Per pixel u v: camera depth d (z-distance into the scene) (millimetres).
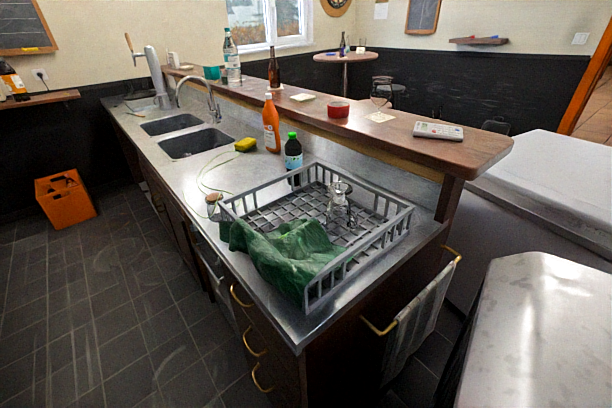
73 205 2377
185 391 1297
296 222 817
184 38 2798
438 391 1078
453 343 1424
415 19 3383
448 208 818
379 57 3949
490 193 1149
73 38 2307
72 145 2566
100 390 1324
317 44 3817
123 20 2457
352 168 1120
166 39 2706
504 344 495
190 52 2879
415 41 3484
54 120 2424
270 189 1058
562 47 2522
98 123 2623
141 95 2539
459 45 3126
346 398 904
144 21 2549
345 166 1148
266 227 870
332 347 673
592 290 548
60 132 2479
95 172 2758
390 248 759
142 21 2540
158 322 1600
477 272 1340
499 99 3010
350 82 4489
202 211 958
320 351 639
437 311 926
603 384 417
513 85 2876
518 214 1091
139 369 1391
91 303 1736
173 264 1978
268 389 975
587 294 541
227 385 1308
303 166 988
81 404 1281
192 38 2842
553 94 2670
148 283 1843
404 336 789
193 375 1353
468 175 730
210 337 1510
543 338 475
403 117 1077
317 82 4069
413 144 860
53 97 2173
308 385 670
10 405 1297
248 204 981
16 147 2345
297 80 3838
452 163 751
